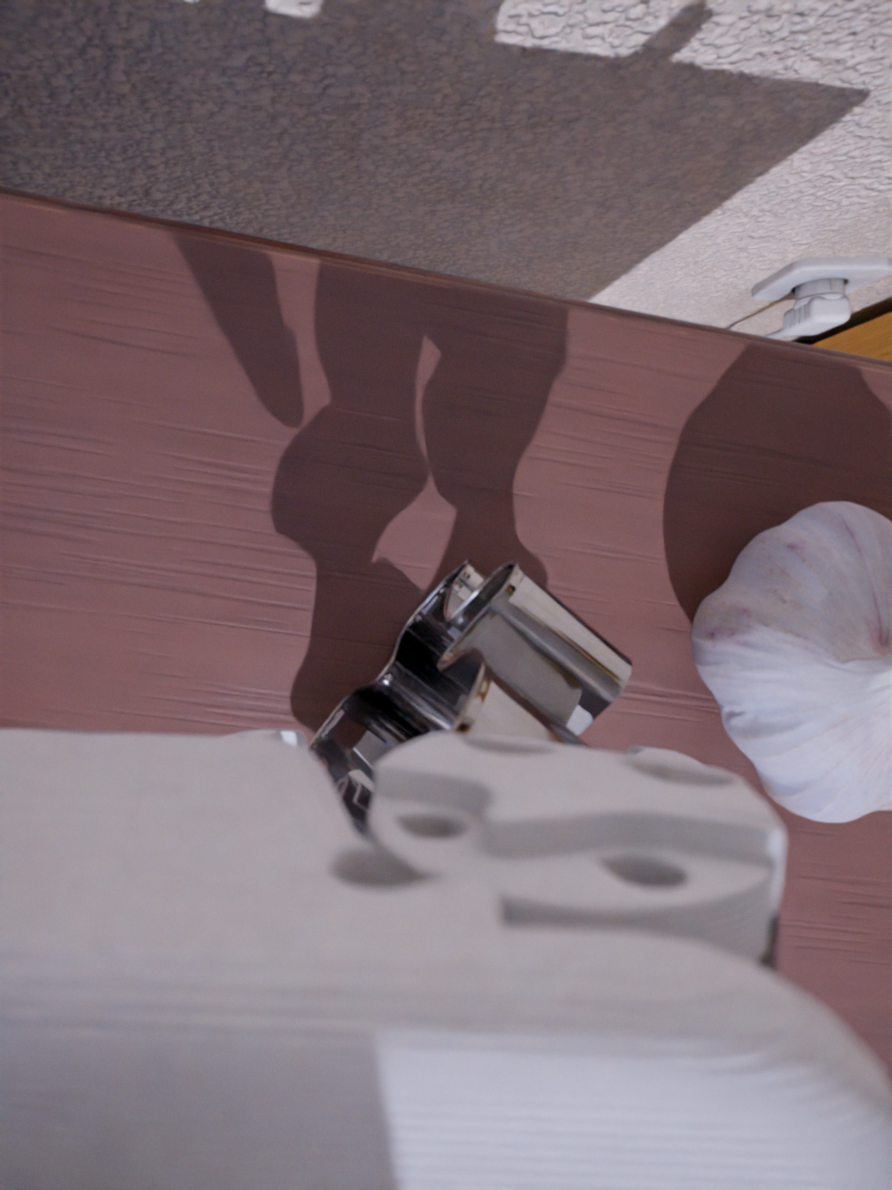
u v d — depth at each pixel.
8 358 0.157
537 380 0.169
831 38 0.245
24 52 0.236
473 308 0.167
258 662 0.168
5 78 0.248
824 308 0.617
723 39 0.243
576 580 0.174
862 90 0.276
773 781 0.159
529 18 0.229
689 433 0.174
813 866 0.187
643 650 0.177
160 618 0.165
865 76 0.267
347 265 0.163
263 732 0.110
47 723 0.164
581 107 0.280
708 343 0.173
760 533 0.160
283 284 0.162
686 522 0.176
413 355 0.166
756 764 0.161
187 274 0.159
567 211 0.372
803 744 0.144
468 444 0.169
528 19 0.230
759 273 0.478
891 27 0.241
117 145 0.293
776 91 0.274
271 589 0.167
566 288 0.492
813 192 0.361
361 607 0.169
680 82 0.266
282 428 0.164
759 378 0.175
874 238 0.555
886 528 0.147
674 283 0.491
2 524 0.159
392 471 0.167
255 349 0.162
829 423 0.178
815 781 0.149
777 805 0.184
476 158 0.315
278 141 0.295
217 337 0.161
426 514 0.169
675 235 0.408
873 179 0.350
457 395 0.168
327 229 0.382
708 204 0.370
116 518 0.162
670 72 0.260
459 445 0.169
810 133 0.305
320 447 0.165
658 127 0.296
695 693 0.180
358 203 0.353
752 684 0.146
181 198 0.341
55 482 0.160
